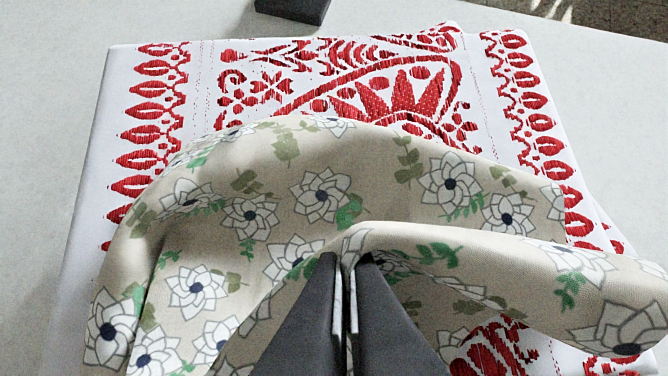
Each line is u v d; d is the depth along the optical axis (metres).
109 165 0.187
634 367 0.160
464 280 0.091
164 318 0.145
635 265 0.103
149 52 0.217
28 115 0.319
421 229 0.090
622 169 0.311
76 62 0.341
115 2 0.370
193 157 0.162
